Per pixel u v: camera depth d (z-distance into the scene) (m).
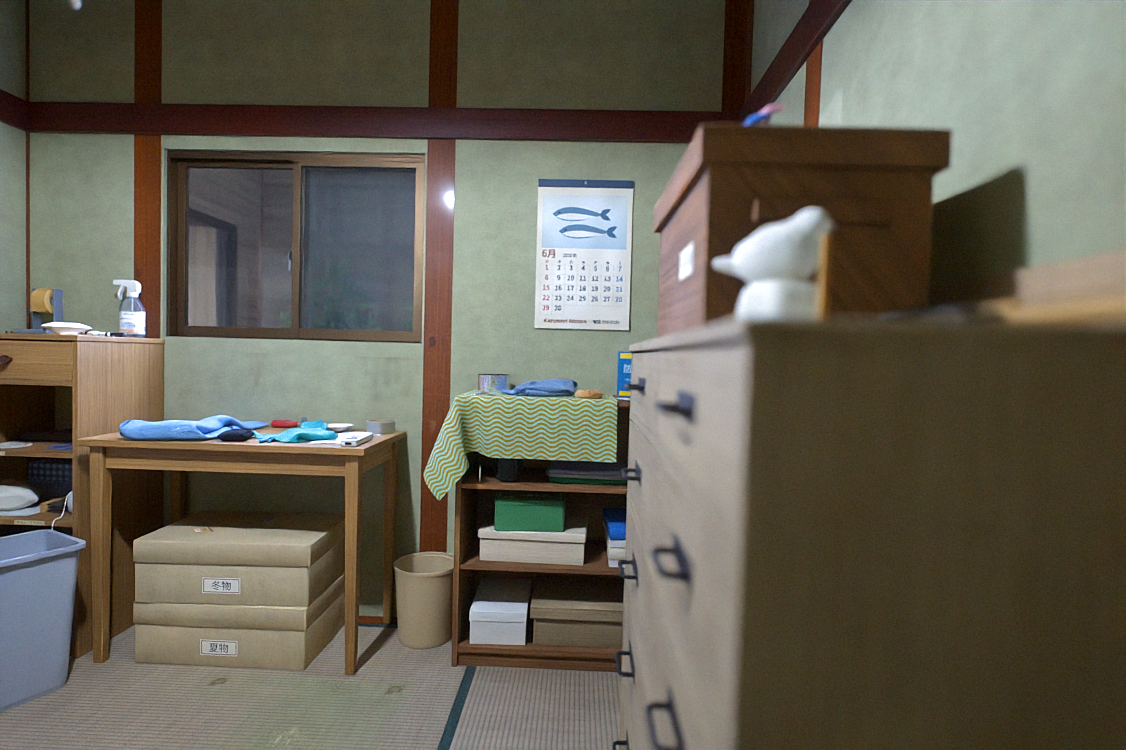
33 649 1.706
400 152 2.261
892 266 0.819
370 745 1.562
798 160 0.802
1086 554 0.459
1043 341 0.451
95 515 1.900
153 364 2.254
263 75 2.267
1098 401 0.455
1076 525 0.459
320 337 2.326
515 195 2.251
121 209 2.303
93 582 1.910
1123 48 0.648
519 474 2.017
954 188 0.938
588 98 2.230
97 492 1.896
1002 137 0.833
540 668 1.968
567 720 1.694
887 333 0.454
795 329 0.456
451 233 2.262
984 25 0.878
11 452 1.943
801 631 0.468
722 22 2.204
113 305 2.318
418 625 2.066
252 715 1.675
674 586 0.774
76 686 1.792
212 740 1.564
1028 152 0.783
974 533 0.461
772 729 0.472
